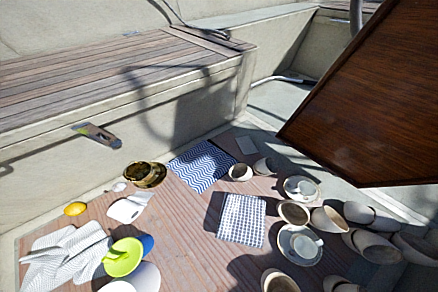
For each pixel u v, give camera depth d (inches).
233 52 16.37
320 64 36.59
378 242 13.50
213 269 16.10
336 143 16.13
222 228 16.23
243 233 16.04
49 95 12.14
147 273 14.75
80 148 14.94
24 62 16.52
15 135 10.25
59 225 19.34
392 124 11.07
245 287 15.14
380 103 10.70
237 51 17.04
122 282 12.73
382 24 8.12
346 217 17.64
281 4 31.34
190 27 22.60
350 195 20.52
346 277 15.38
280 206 17.30
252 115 31.55
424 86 8.59
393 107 10.31
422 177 12.08
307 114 16.26
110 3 19.14
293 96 35.19
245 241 15.69
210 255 16.86
